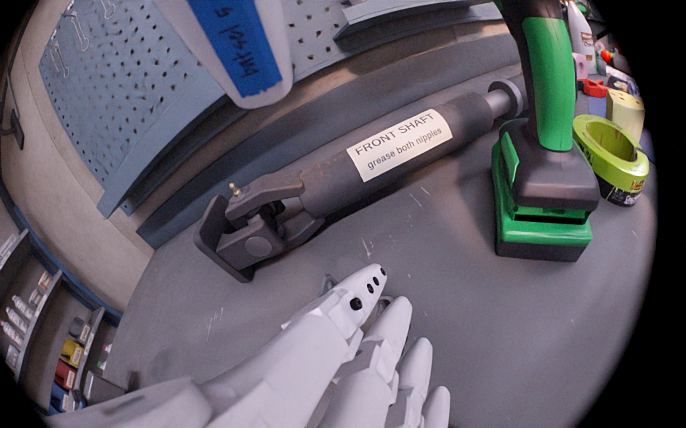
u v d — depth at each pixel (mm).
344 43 325
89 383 73
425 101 358
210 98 246
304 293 173
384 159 166
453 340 85
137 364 178
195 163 436
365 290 55
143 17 195
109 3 128
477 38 284
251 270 224
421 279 129
